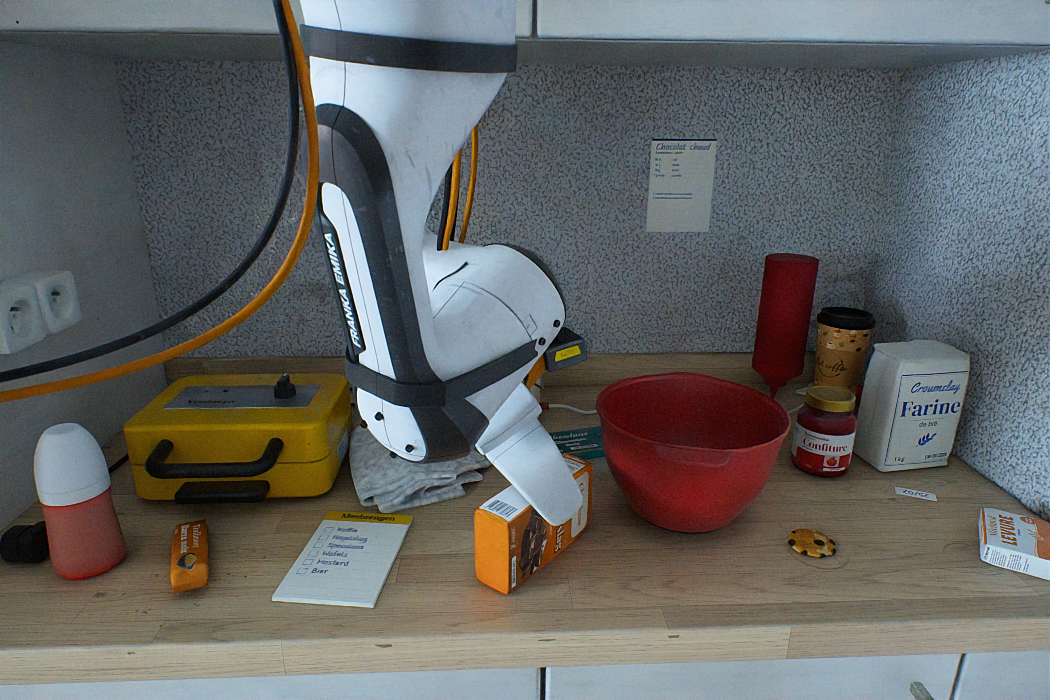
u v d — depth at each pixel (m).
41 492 0.634
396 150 0.334
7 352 0.707
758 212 1.106
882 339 1.110
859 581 0.673
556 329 0.513
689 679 0.664
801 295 1.015
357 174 0.333
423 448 0.444
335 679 0.642
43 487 0.631
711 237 1.115
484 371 0.442
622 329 1.158
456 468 0.841
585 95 1.034
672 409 0.864
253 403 0.820
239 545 0.722
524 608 0.632
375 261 0.361
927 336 0.995
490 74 0.349
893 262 1.078
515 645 0.603
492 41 0.338
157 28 0.681
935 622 0.620
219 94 1.007
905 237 1.046
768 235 1.119
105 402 0.953
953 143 0.935
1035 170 0.795
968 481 0.863
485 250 0.504
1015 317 0.827
